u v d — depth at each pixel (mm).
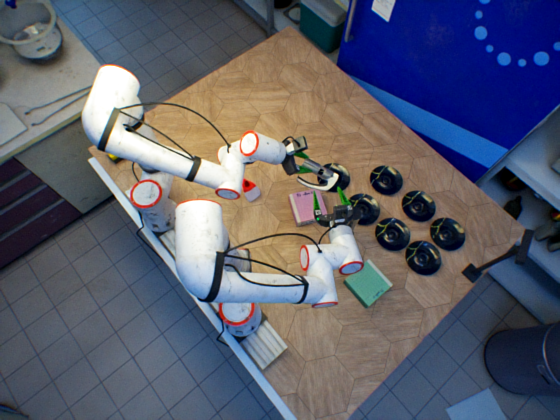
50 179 2075
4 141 1747
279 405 1354
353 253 1158
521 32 1299
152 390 2177
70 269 2439
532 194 2190
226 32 3279
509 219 1657
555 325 1827
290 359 1412
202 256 863
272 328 1416
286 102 1876
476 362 2278
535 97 1400
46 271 2430
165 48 3191
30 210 2142
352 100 1891
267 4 2824
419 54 1694
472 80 1563
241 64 1964
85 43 3191
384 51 1847
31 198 2082
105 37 3223
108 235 2534
